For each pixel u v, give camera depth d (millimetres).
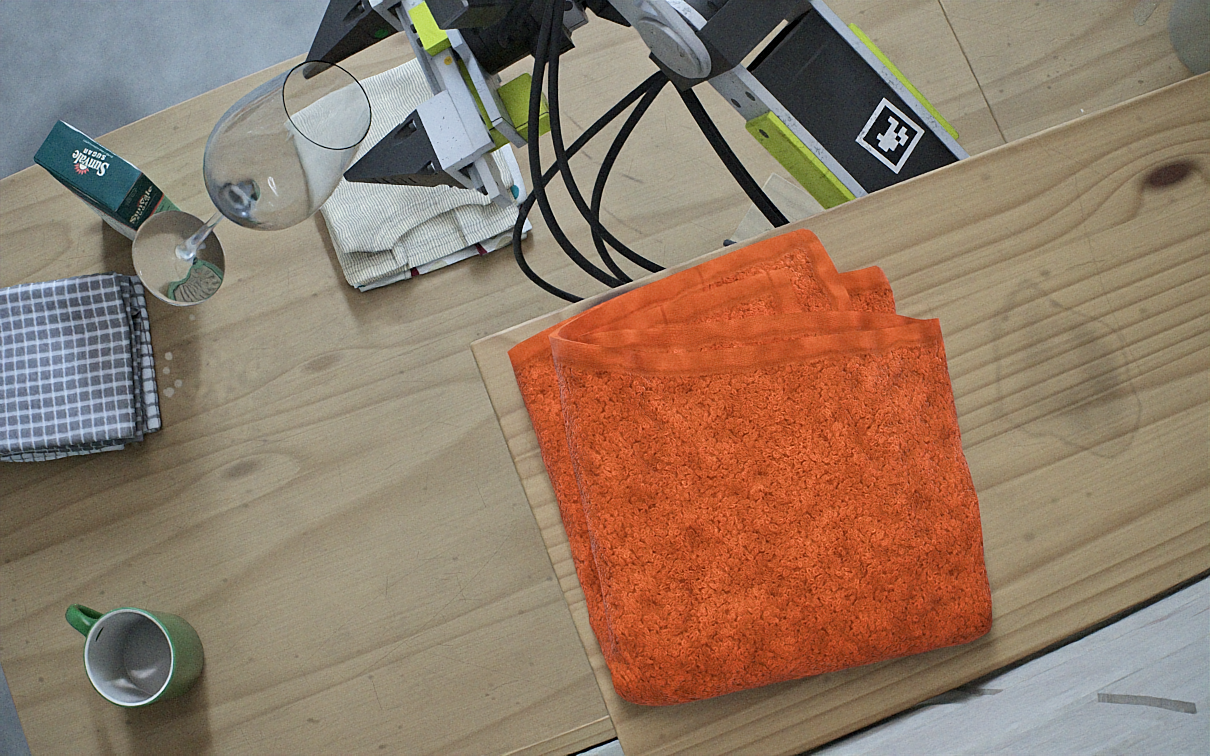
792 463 605
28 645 1196
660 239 1252
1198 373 643
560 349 602
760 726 618
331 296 1245
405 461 1221
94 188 1080
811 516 601
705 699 620
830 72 736
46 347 1172
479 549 1209
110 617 1112
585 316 623
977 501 613
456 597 1202
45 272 1251
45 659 1194
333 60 848
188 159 1267
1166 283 650
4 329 1173
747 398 610
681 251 1250
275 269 1250
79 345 1178
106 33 2223
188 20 2224
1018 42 1282
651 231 1253
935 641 605
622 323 623
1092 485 634
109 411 1169
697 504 602
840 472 604
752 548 599
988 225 655
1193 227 654
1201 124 663
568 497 622
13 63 2217
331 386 1232
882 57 741
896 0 1288
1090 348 645
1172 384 642
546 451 626
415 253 1239
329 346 1238
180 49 2216
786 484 603
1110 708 458
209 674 1192
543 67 742
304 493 1217
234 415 1229
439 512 1214
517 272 1248
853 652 599
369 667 1193
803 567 598
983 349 645
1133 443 637
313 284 1247
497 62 803
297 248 1253
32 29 2226
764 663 596
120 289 1179
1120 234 654
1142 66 1278
